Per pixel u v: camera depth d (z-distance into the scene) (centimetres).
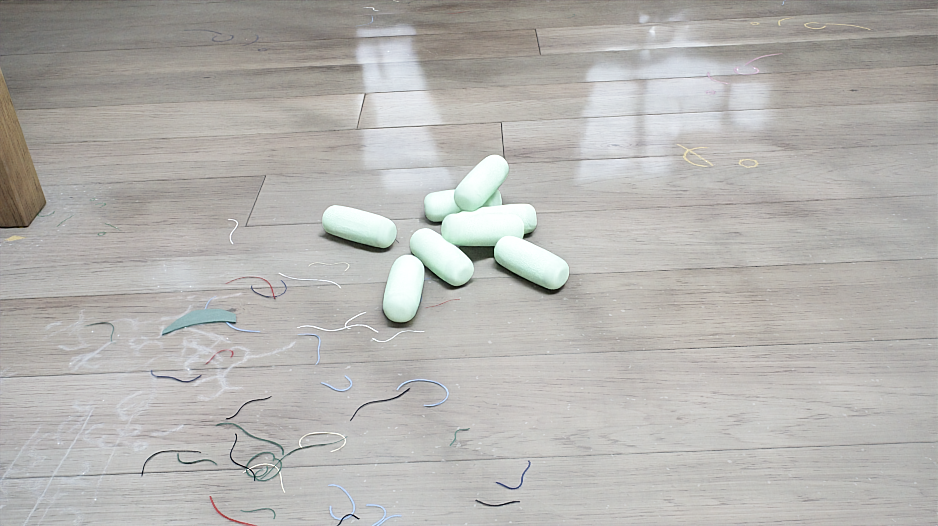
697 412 76.2
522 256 92.4
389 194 111.3
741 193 107.1
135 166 121.6
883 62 139.2
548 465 71.9
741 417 75.4
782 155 114.8
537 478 70.8
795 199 105.3
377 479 71.5
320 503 69.7
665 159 115.5
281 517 68.7
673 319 87.2
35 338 89.7
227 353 86.2
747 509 67.2
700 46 149.1
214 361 85.2
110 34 169.8
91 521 69.4
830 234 98.6
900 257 94.2
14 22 179.2
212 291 95.2
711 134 120.9
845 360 80.9
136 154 124.8
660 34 154.8
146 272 99.0
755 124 122.9
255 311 91.8
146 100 141.1
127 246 103.9
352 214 100.2
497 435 75.1
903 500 67.2
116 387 82.7
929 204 102.9
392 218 106.2
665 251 97.4
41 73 153.9
